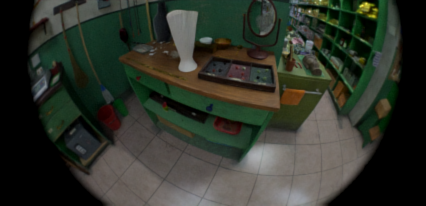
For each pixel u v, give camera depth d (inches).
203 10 28.84
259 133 15.89
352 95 25.53
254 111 14.17
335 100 38.09
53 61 10.63
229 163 26.78
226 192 16.75
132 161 21.75
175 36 16.61
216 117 26.97
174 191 15.74
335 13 52.78
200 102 17.46
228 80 15.91
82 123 16.51
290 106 30.97
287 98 27.60
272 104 12.46
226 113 16.37
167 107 30.21
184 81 17.05
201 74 17.12
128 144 27.74
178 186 17.81
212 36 30.99
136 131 34.44
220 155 27.98
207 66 19.98
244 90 15.17
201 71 17.80
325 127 29.50
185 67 19.31
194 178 21.41
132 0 37.29
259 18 21.55
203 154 30.12
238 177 21.60
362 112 17.42
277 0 21.41
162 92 21.08
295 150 26.04
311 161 18.90
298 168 18.78
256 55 23.13
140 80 23.51
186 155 29.26
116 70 44.95
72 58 20.37
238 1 24.80
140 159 23.74
